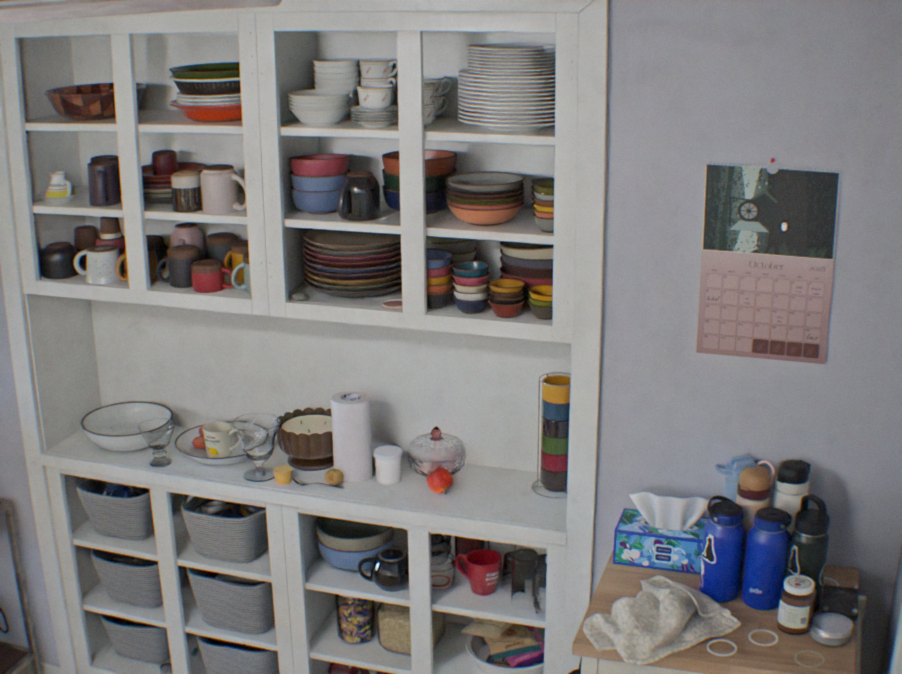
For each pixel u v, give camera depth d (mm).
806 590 2369
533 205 2830
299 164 2872
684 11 2430
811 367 2569
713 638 2401
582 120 2552
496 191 2721
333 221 2857
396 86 2992
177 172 2993
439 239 2908
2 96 3015
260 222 2889
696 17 2426
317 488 3110
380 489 3103
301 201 2903
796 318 2541
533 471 3196
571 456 2797
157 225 3338
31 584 3525
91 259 3117
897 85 2335
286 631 3246
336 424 3109
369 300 2942
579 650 2401
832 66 2366
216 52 3120
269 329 3325
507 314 2779
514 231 2735
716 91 2459
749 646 2366
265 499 3109
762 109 2440
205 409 3476
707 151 2504
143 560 3515
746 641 2385
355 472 3136
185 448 3310
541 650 3146
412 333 3188
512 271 2846
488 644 3169
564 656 2970
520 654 3143
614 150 2567
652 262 2615
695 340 2637
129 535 3403
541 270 2808
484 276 2790
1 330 3261
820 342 2539
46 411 3327
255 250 2917
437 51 2931
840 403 2571
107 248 3148
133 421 3500
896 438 2553
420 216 2752
